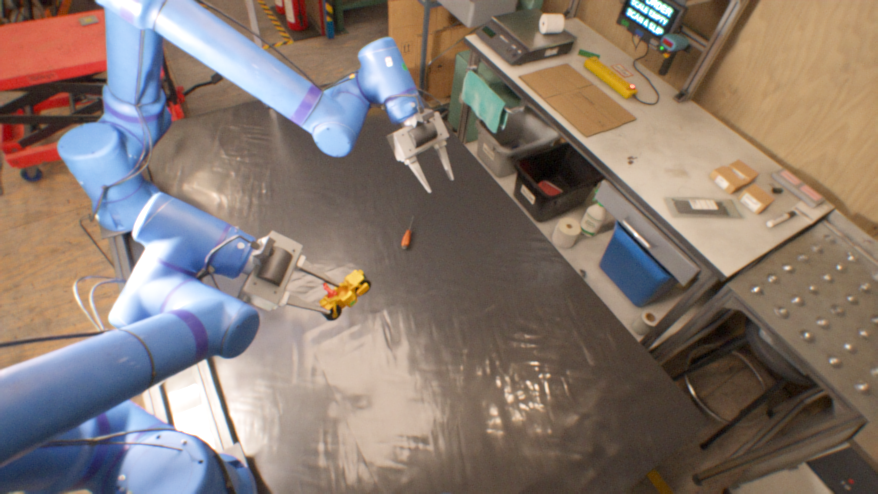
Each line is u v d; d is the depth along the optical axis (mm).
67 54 2200
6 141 2382
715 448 1963
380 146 1840
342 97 1135
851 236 1578
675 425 1257
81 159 1211
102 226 1411
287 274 924
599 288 2130
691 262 1508
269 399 1195
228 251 860
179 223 825
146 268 811
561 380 1307
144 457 790
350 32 3771
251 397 1193
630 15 1808
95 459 751
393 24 2704
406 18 2721
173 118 2615
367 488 1090
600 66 2007
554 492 1124
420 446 1161
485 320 1402
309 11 3841
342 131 1076
